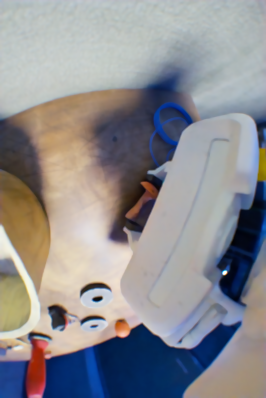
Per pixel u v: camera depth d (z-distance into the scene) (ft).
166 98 0.509
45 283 0.377
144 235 0.327
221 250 0.174
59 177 0.373
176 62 0.287
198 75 0.379
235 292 4.187
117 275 0.533
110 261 0.506
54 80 0.225
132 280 0.294
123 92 0.413
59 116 0.330
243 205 0.224
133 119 0.456
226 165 0.200
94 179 0.431
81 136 0.382
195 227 0.226
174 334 0.167
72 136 0.368
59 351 0.405
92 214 0.445
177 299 0.179
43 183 0.350
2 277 0.257
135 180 0.503
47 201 0.364
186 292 0.173
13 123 0.254
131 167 0.487
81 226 0.432
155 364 1.745
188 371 1.243
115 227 0.494
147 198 0.471
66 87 0.284
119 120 0.432
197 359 3.646
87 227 0.443
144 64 0.286
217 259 0.210
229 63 0.257
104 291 0.471
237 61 0.230
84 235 0.441
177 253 0.235
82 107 0.359
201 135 0.275
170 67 0.318
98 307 0.468
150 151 0.501
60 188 0.380
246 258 3.588
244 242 4.937
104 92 0.380
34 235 0.225
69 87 0.291
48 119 0.314
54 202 0.376
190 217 0.244
